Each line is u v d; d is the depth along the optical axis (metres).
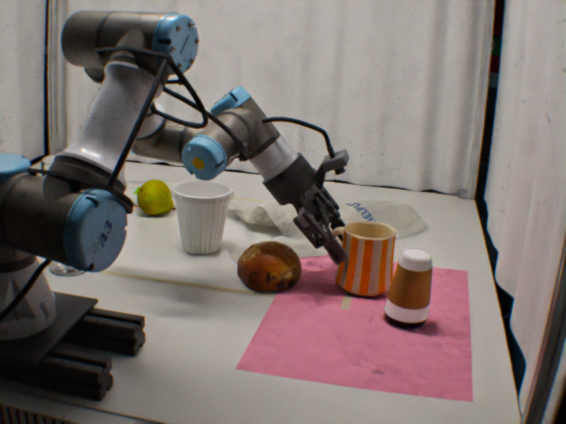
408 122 1.612
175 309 1.012
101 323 0.873
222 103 1.028
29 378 0.784
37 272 0.761
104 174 0.742
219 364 0.874
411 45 1.558
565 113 0.810
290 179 1.049
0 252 0.782
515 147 1.117
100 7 1.668
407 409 0.793
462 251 1.286
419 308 0.974
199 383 0.829
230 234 1.313
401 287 0.971
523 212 1.068
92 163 0.736
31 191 0.739
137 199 1.374
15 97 1.587
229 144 0.979
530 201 1.046
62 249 0.712
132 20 0.809
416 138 1.610
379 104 1.604
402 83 1.589
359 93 1.609
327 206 1.114
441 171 1.636
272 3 1.585
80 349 0.883
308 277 1.145
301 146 1.673
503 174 1.286
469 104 1.572
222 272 1.147
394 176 1.661
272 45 1.616
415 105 1.592
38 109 1.737
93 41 0.827
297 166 1.052
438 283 1.143
